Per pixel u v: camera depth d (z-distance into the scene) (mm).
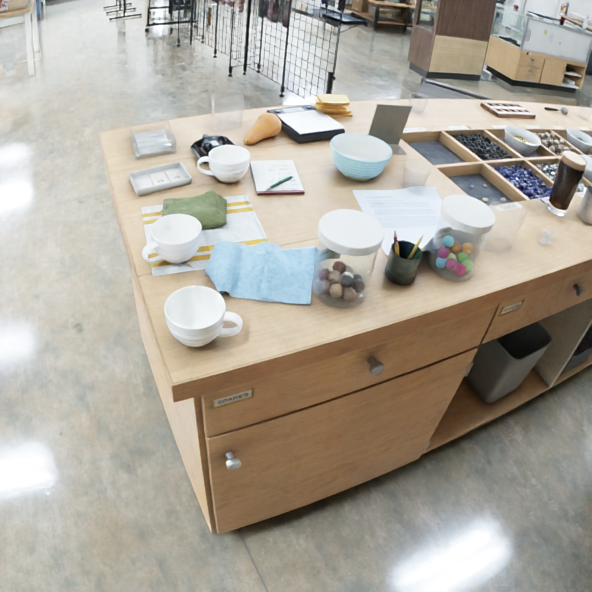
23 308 2010
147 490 1501
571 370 1861
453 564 1379
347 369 981
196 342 759
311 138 1329
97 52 4788
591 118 1985
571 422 1810
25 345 1865
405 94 4259
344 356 946
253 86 4035
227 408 901
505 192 1324
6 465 1465
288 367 825
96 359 1863
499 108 1728
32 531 1311
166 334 807
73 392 1738
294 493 1300
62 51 4909
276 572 1344
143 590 1244
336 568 1366
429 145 1500
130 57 4601
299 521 1479
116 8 6807
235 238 1001
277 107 1506
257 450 1049
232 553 1378
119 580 1254
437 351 1096
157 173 1155
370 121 1491
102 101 3688
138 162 1199
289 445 1092
